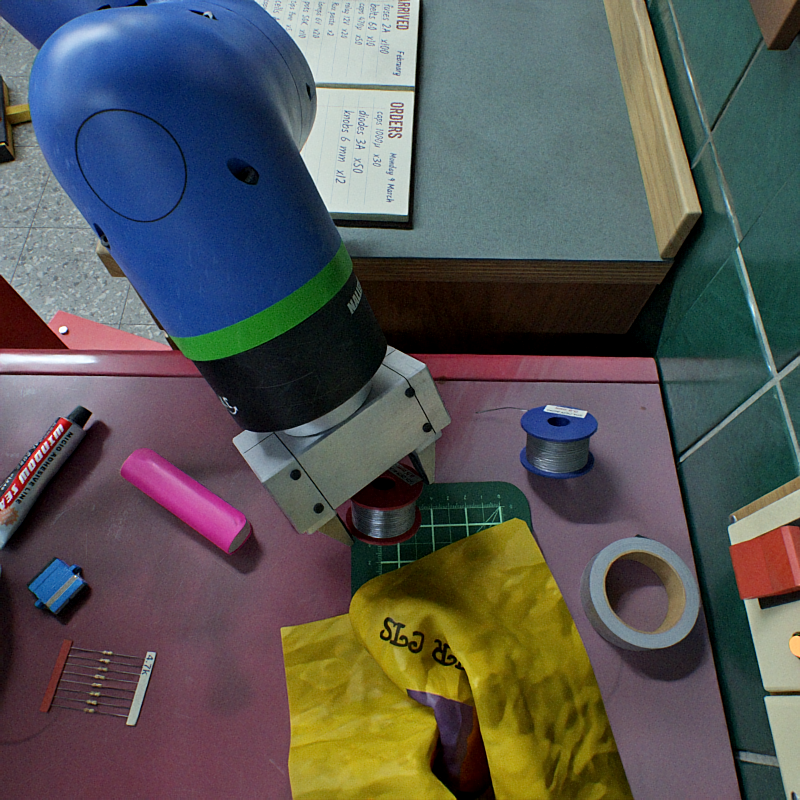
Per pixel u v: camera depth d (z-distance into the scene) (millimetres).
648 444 475
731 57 408
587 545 440
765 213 361
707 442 424
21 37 1942
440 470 465
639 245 485
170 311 282
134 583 426
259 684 399
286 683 399
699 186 449
